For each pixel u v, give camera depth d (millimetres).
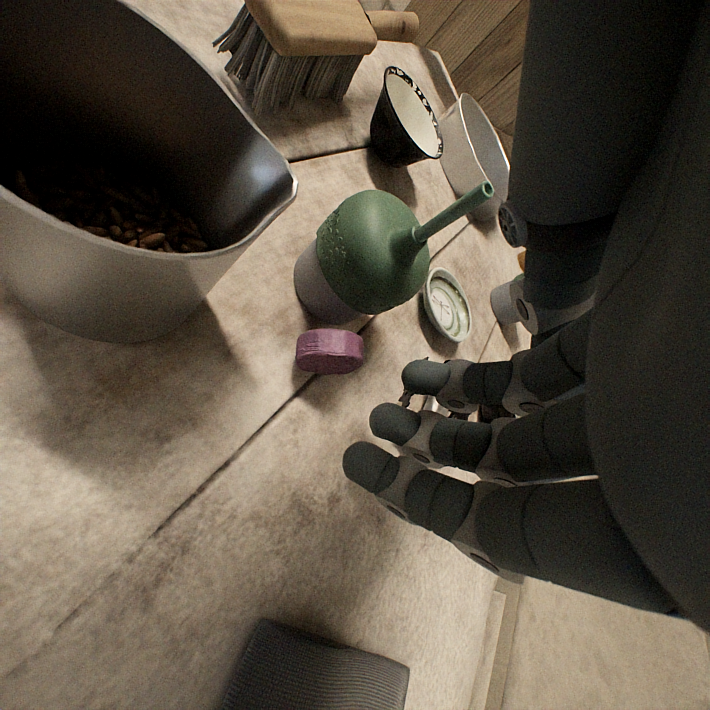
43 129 112
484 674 280
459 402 171
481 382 157
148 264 82
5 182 115
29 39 88
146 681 131
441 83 589
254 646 155
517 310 155
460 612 279
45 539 121
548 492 81
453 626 267
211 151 126
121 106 115
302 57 236
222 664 150
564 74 55
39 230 70
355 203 180
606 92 53
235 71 228
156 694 132
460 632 272
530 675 263
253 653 153
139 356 156
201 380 174
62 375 135
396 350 303
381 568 230
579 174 70
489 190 129
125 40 97
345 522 217
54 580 120
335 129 317
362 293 193
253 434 198
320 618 188
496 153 593
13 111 100
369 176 341
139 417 150
